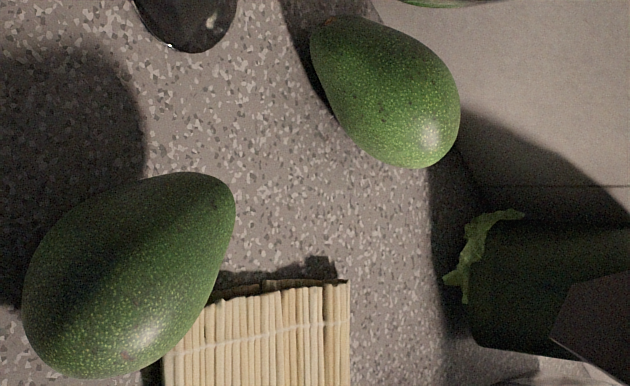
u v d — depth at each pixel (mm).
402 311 447
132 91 311
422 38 424
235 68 351
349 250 412
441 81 368
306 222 387
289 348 369
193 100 333
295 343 371
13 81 274
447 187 480
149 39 316
